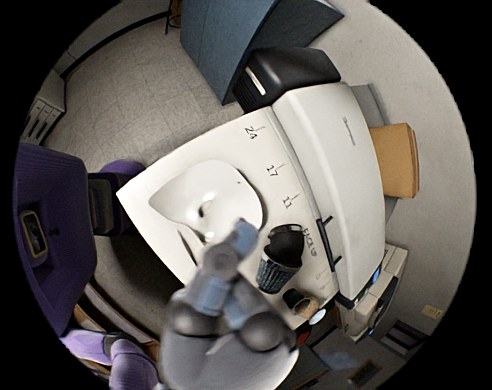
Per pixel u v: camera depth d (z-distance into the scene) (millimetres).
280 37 427
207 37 564
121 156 912
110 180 556
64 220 193
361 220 304
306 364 1442
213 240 282
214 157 266
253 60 204
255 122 282
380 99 426
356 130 271
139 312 1037
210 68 814
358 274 346
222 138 267
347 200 274
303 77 220
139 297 1037
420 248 500
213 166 241
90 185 456
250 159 288
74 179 240
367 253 346
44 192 121
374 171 311
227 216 282
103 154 848
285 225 269
